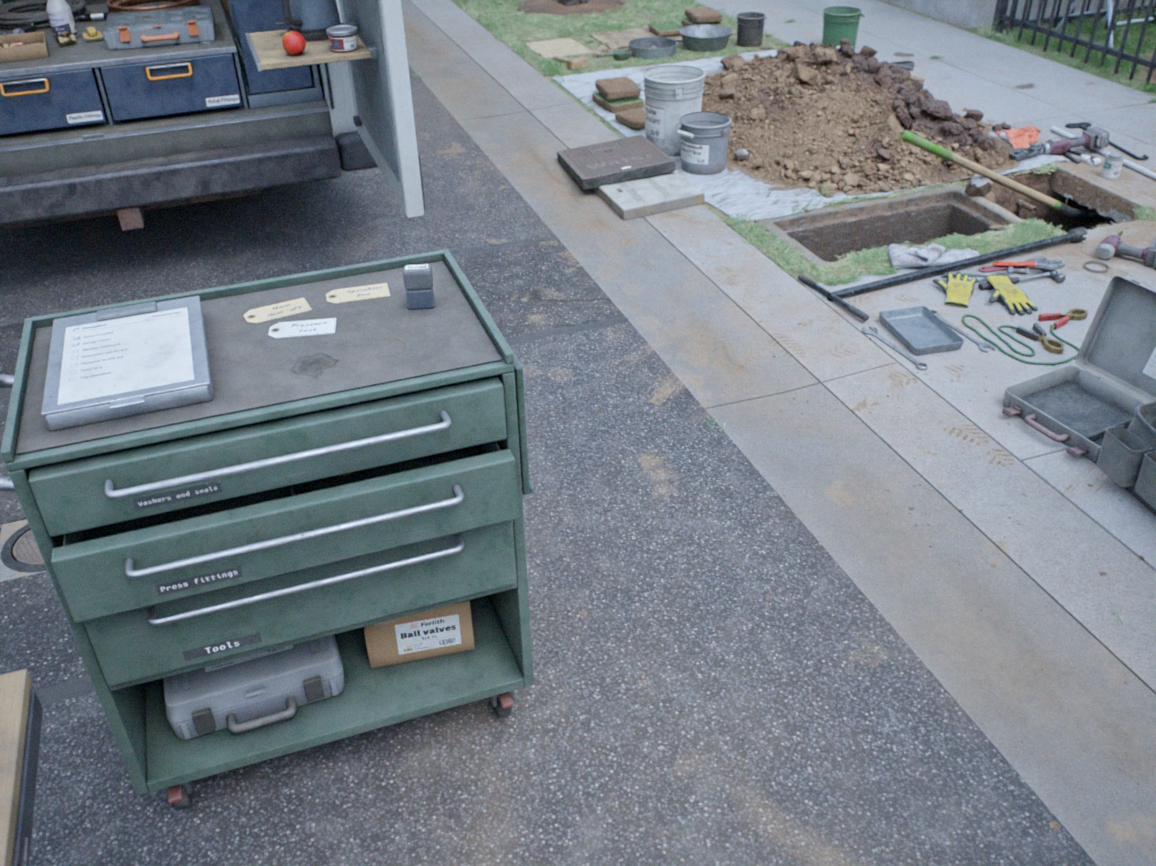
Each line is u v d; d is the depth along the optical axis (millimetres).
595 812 2052
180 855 1997
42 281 4148
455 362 1734
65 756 2199
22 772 1140
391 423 1696
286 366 1738
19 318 3886
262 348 1791
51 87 3820
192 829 2044
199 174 3893
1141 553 2618
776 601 2531
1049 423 3037
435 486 1735
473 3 8138
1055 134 5237
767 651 2395
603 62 6639
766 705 2264
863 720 2223
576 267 4127
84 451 1562
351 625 1912
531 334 3678
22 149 3770
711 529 2763
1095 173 4780
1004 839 1979
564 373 3451
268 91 4102
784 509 2825
